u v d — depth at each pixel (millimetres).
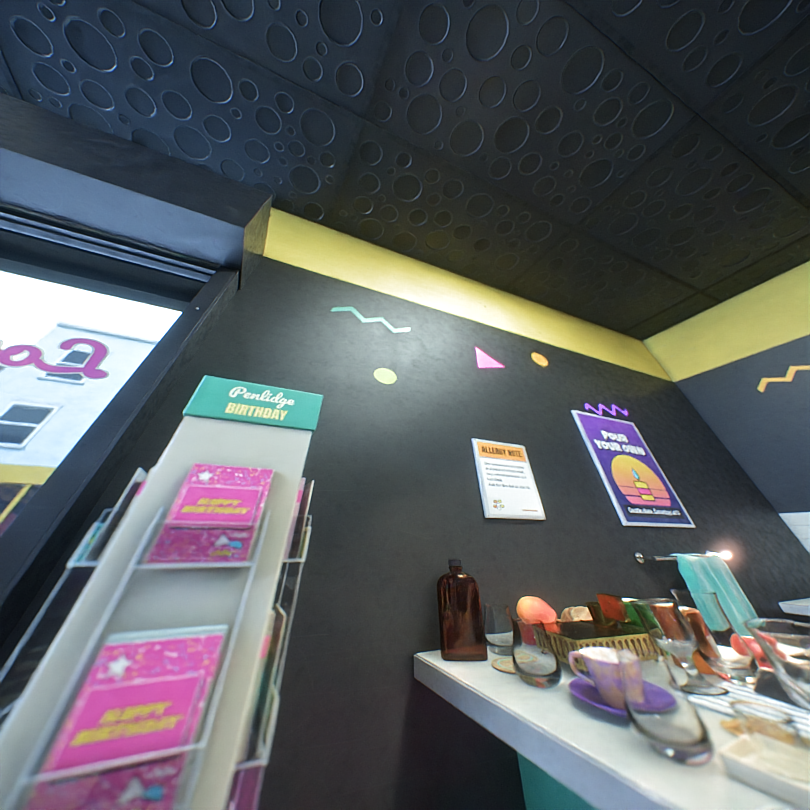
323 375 1030
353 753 533
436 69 1128
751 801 281
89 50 1089
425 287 1704
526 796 577
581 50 1087
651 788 296
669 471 1509
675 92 1181
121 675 294
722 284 2066
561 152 1371
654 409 1886
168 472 435
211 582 381
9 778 256
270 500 464
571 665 496
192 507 398
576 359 1893
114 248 937
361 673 602
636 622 676
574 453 1302
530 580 863
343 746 534
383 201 1565
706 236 1742
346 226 1688
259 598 389
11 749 264
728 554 1285
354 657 613
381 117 1258
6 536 467
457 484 969
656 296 2170
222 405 522
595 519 1110
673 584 1063
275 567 415
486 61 1109
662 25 1031
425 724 592
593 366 1927
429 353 1339
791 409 1758
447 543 836
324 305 1262
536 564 902
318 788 495
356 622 649
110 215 869
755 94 1189
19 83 1165
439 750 578
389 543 776
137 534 381
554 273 1986
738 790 294
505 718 435
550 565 919
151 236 929
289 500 475
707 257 1871
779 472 1723
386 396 1083
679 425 1884
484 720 462
